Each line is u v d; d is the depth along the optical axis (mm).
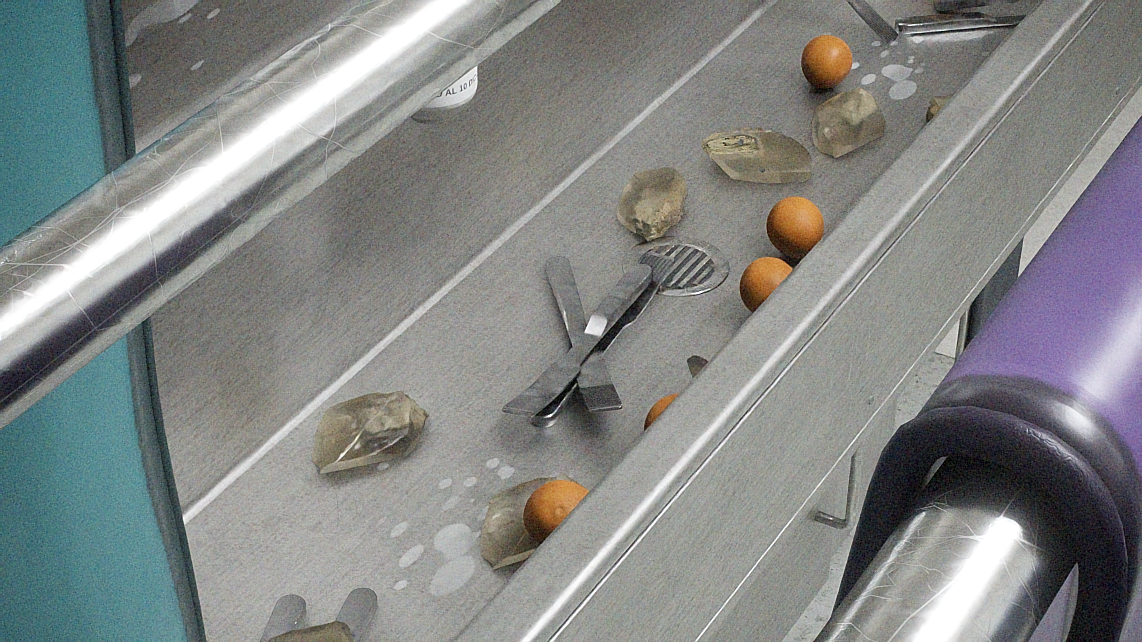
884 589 301
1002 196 1642
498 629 1124
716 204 1955
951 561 304
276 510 1610
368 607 1511
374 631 1507
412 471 1648
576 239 1907
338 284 1713
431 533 1591
